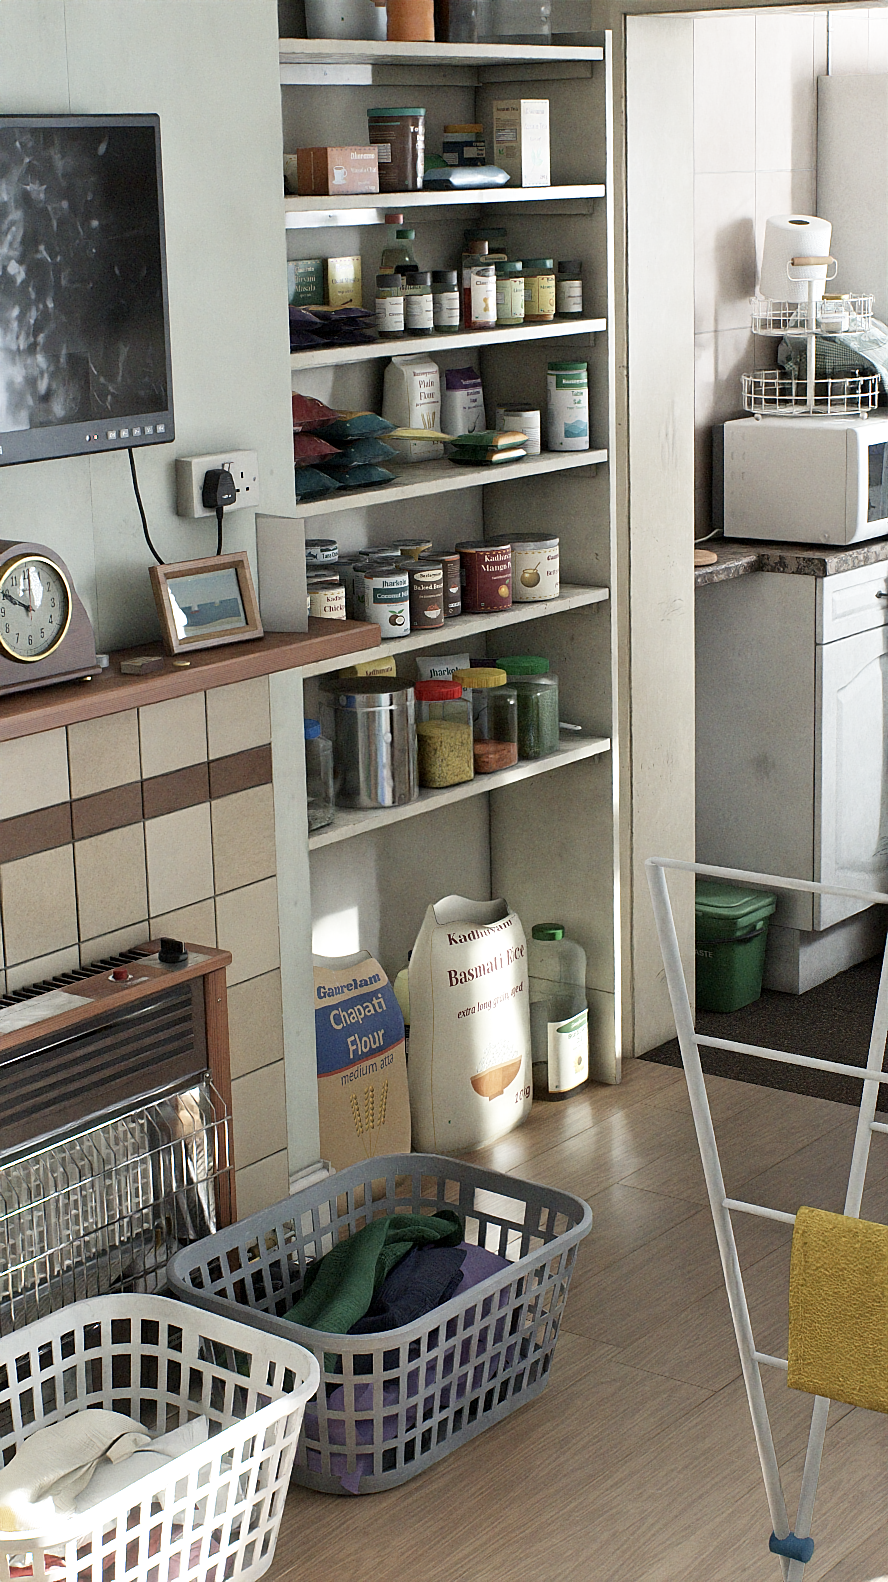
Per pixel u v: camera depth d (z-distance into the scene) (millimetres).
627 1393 3923
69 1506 3290
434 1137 4834
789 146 5882
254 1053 4181
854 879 5768
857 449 5516
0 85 3555
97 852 3840
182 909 4004
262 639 3913
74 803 3790
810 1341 2025
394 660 4844
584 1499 3617
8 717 3425
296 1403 3352
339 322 4339
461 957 4799
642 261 5038
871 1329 1993
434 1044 4794
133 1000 3731
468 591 4736
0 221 3460
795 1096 5131
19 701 3505
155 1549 3370
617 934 5152
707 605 5679
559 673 5097
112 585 3842
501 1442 3783
